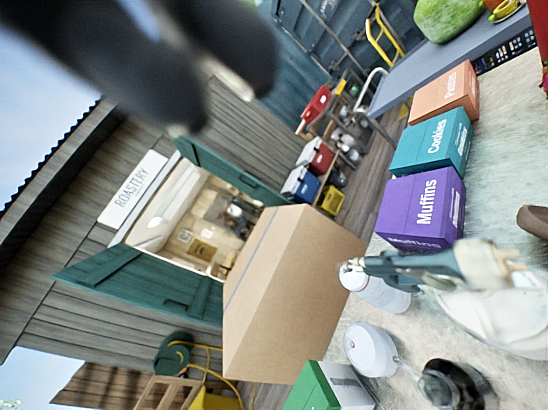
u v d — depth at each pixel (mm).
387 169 1583
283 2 1801
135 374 1759
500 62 633
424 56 665
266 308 676
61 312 1196
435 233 239
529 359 151
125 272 1143
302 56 2267
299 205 862
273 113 3788
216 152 1753
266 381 653
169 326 1526
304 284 764
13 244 1053
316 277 796
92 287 908
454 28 510
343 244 888
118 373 1677
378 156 1815
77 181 1261
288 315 718
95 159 1315
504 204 234
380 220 343
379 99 836
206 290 1449
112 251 1241
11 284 1069
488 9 432
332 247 852
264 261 867
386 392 237
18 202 953
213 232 4483
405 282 167
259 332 655
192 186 3516
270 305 684
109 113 1179
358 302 364
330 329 817
